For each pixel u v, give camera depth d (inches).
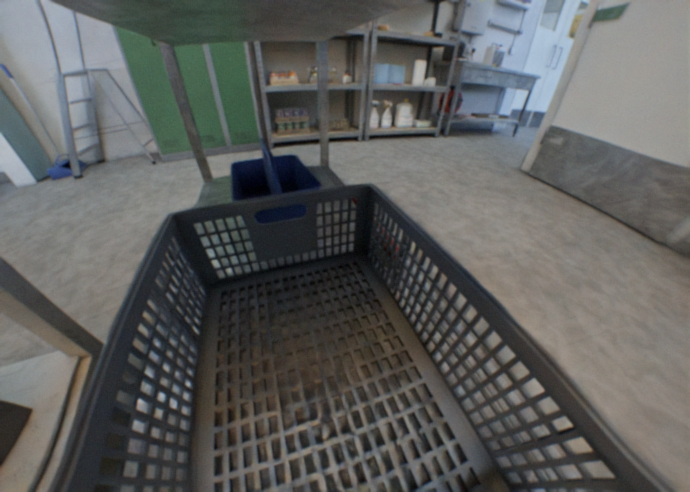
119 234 38.81
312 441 10.74
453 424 11.17
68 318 12.58
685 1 29.02
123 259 33.39
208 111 66.29
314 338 15.34
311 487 9.51
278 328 15.91
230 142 74.09
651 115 34.25
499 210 46.02
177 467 8.60
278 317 16.63
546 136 55.83
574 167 51.13
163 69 55.77
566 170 53.20
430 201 48.55
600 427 5.06
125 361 7.63
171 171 64.22
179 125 65.92
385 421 11.44
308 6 13.78
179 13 12.82
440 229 40.08
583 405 5.58
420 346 14.82
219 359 14.44
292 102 86.74
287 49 74.87
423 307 13.91
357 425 11.65
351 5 13.54
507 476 8.80
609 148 42.68
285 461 10.03
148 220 42.53
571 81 46.25
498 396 9.05
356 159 70.44
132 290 9.20
